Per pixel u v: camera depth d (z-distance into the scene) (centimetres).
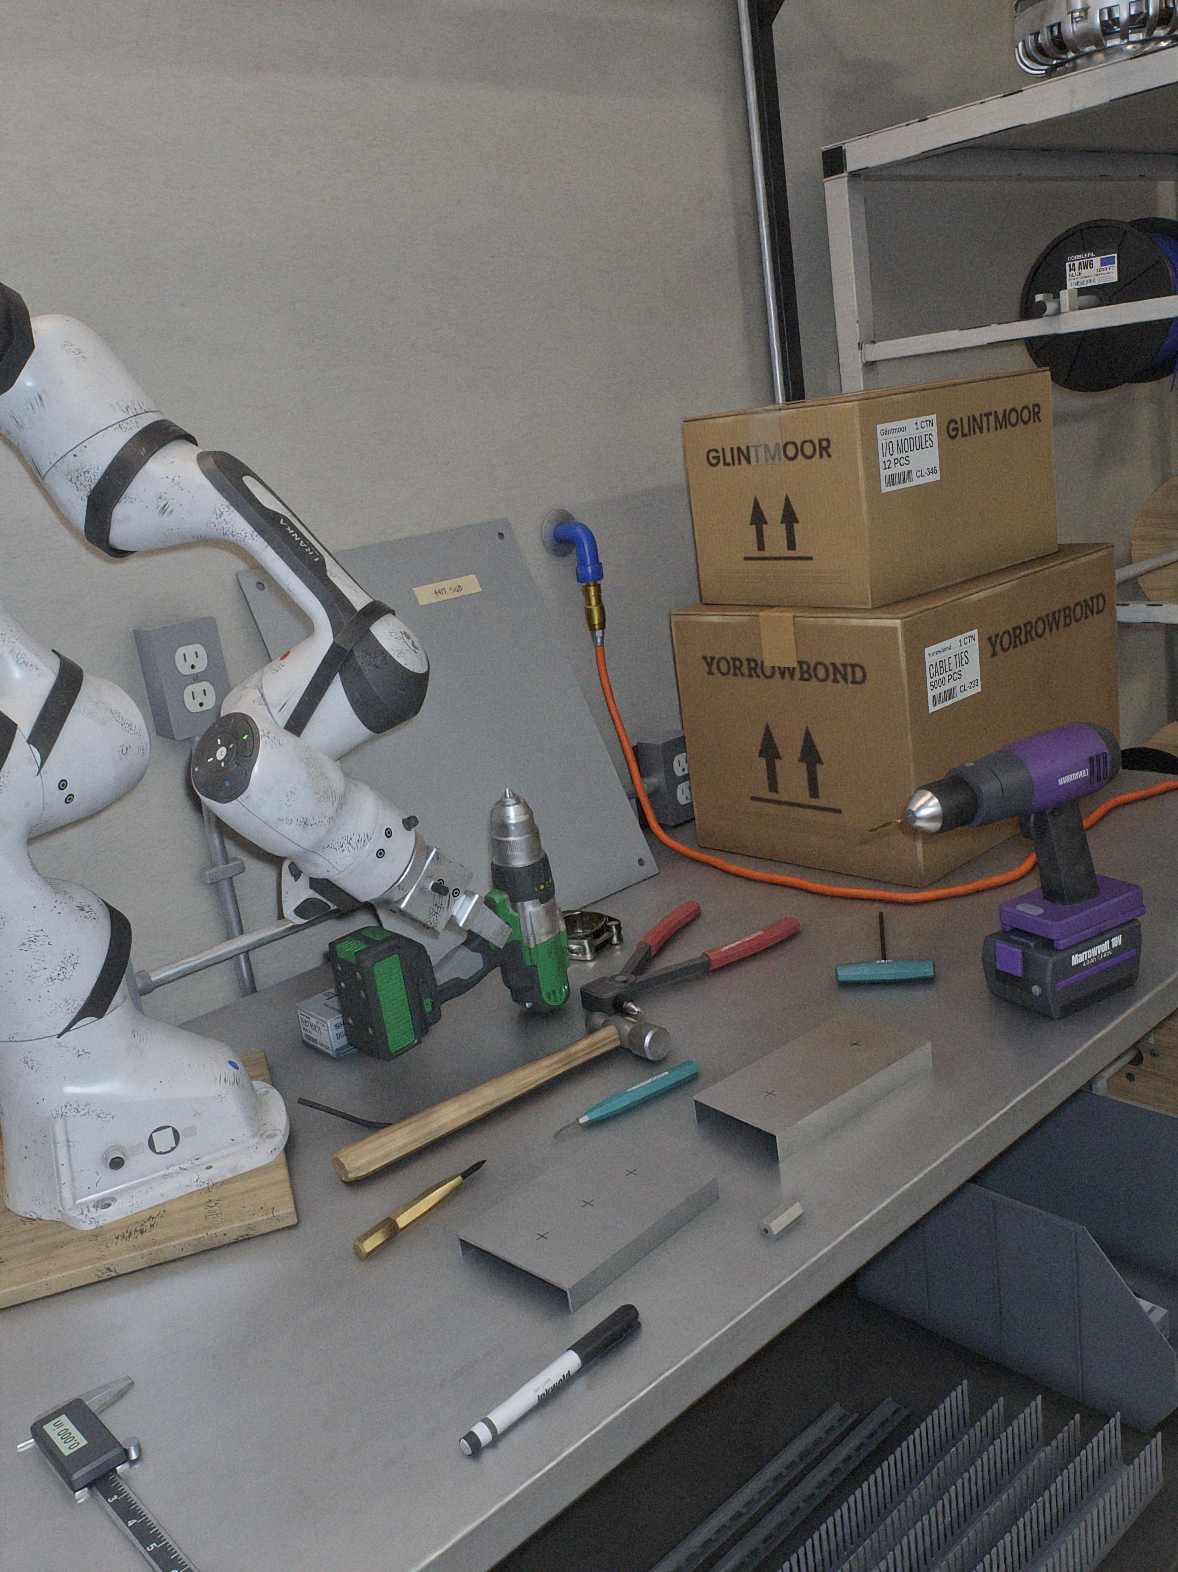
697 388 184.8
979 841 153.1
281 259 142.1
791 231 193.8
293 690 106.1
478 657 156.7
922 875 145.9
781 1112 101.0
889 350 190.2
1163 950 123.9
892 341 189.4
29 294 125.7
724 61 181.3
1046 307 168.7
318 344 146.0
